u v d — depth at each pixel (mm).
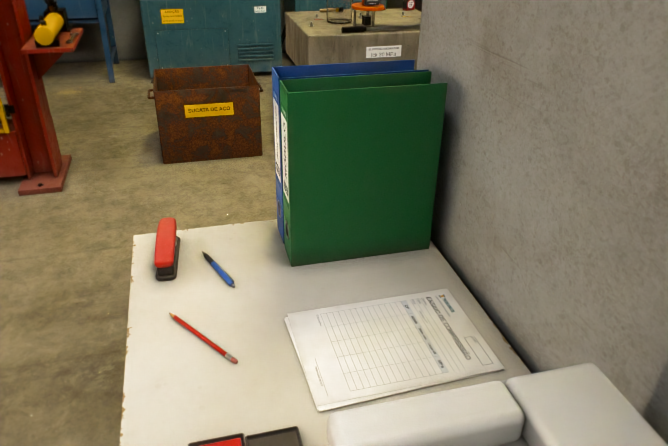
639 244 671
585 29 719
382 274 1120
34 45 2698
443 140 1153
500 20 904
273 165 3323
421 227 1170
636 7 636
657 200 638
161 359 911
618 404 580
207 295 1054
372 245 1160
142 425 801
